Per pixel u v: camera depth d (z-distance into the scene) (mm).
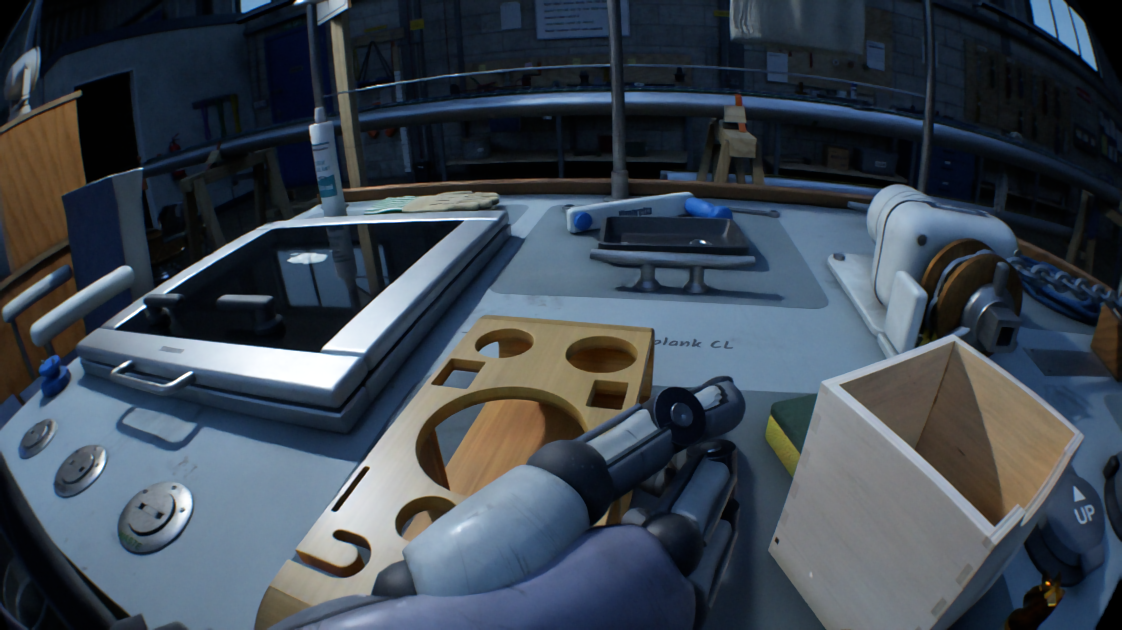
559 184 1062
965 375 236
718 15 4082
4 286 679
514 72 4834
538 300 616
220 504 329
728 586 264
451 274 608
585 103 1866
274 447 392
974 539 132
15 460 331
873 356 463
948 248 411
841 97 3790
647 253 614
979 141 1508
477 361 342
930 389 254
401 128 4979
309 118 2153
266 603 175
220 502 331
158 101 3986
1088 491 203
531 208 984
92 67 2915
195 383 433
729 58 4274
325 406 396
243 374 412
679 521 93
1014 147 1460
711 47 4204
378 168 5676
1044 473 173
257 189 2739
